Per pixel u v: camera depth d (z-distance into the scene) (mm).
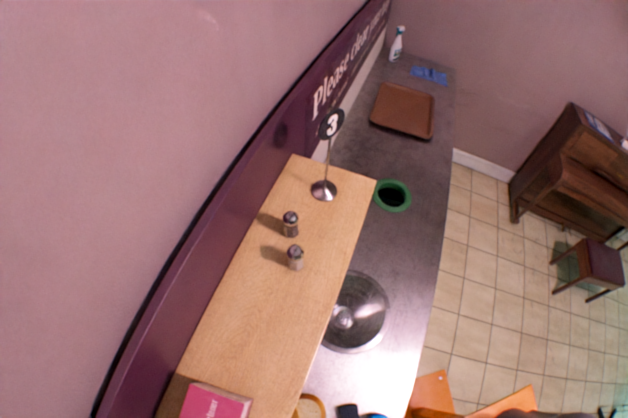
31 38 121
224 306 557
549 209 2248
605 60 1219
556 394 1490
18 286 174
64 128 196
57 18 135
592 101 1527
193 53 332
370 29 1260
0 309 148
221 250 547
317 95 820
